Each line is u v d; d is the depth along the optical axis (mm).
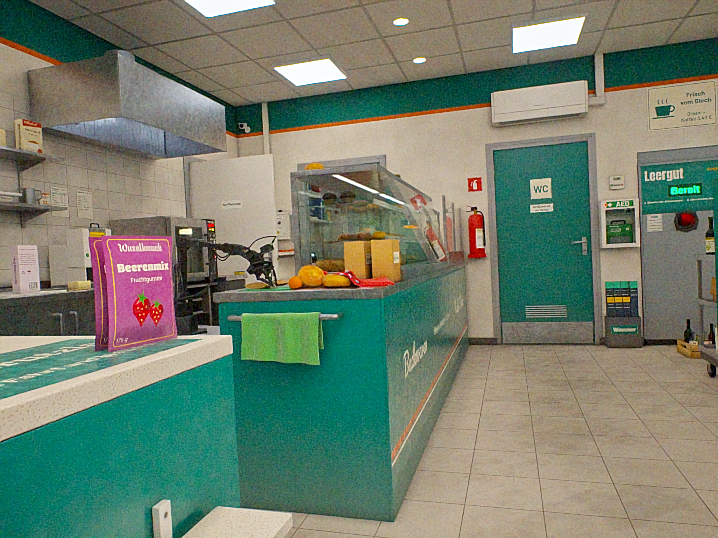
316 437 2064
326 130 5985
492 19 4246
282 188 6166
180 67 4953
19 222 3445
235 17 3993
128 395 652
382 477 1993
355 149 5896
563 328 5344
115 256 789
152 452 689
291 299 2068
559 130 5286
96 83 3391
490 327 5550
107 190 4215
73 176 3890
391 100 5759
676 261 5017
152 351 767
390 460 1982
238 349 2147
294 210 2592
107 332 808
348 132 5912
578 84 5022
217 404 844
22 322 2705
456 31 4444
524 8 4084
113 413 626
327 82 5587
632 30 4614
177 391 746
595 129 5192
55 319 2901
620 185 5127
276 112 6151
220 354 860
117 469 628
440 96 5607
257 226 5122
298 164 6087
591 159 5203
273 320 2019
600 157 5189
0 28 3379
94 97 3400
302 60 4873
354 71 5294
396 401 2109
